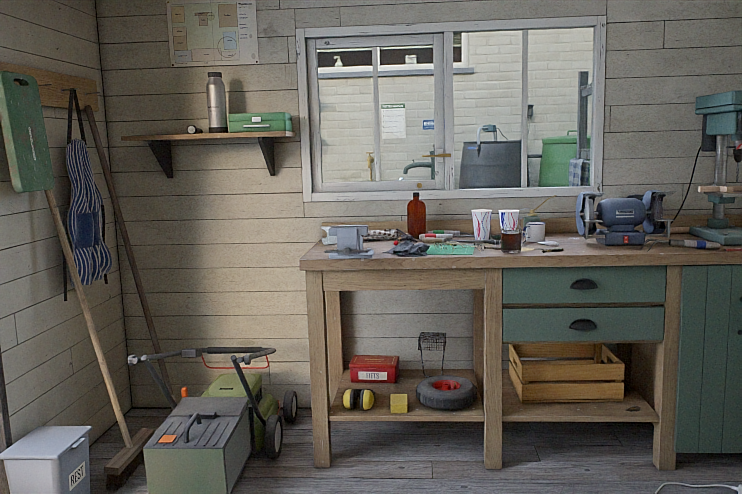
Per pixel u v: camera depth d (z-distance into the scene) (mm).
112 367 3084
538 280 2443
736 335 2407
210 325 3188
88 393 2858
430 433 2912
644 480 2463
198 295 3167
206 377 3232
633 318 2441
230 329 3184
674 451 2514
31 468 2202
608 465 2581
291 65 2963
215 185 3076
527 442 2798
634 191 2946
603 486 2426
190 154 3060
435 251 2536
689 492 2368
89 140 2904
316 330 2537
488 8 2864
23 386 2394
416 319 3111
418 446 2790
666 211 2951
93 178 2759
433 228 3014
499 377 2516
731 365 2426
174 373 3240
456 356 3126
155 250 3146
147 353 3234
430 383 2717
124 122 3058
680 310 2420
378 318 3123
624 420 2517
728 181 2911
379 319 3123
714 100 2605
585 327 2432
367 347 3150
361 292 3108
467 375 3010
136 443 2658
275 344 3180
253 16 2937
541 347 2921
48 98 2553
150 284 3175
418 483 2486
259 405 2863
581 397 2649
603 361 3080
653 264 2375
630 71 2865
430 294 3087
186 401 2611
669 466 2525
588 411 2571
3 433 2276
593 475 2507
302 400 3216
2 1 2311
